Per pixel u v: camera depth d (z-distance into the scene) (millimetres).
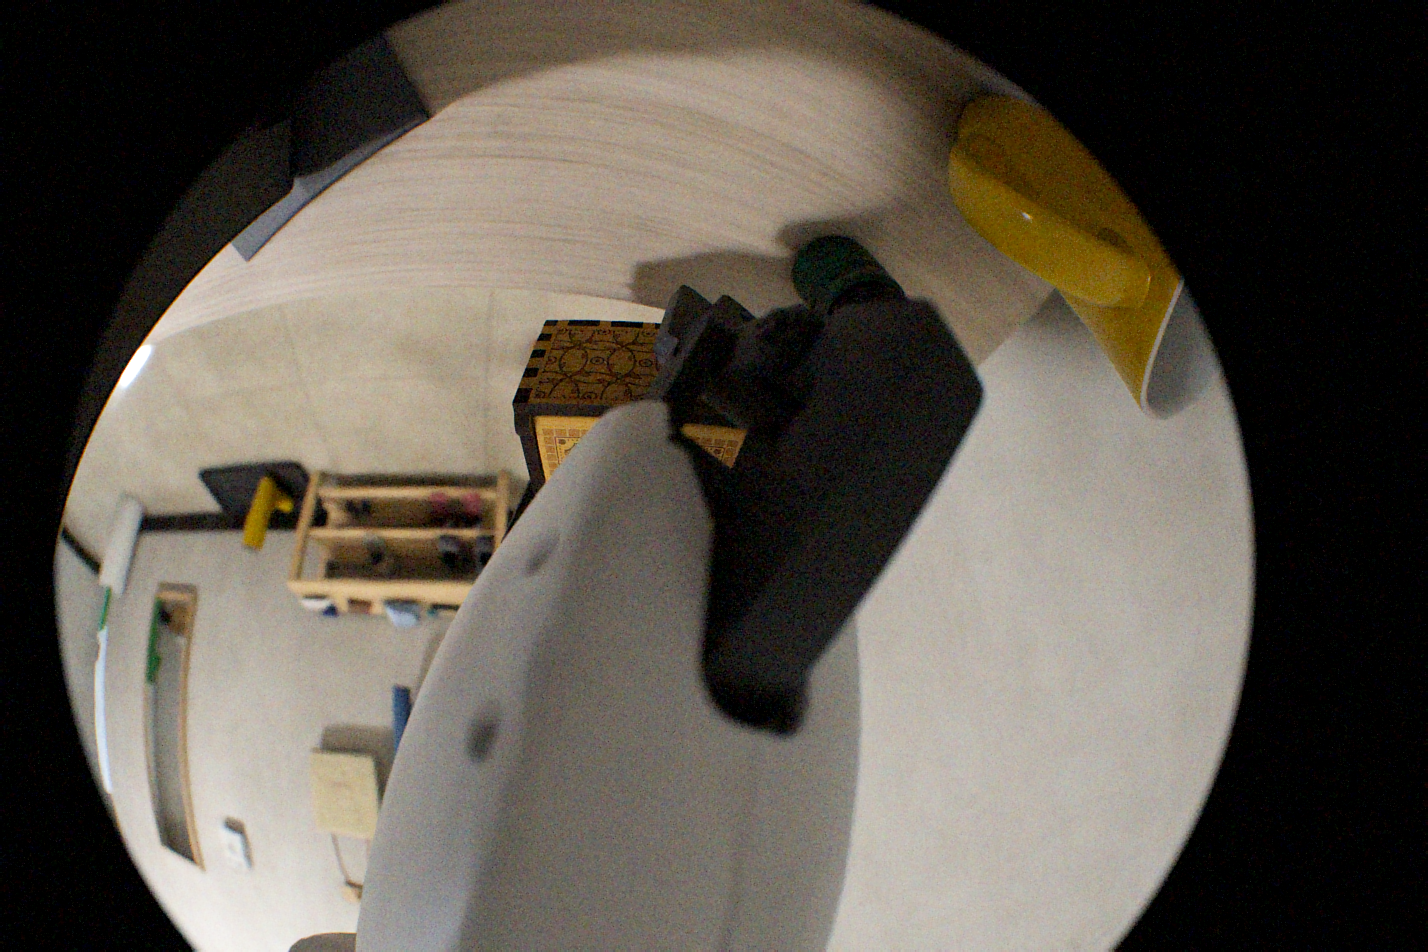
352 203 77
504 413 1244
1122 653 131
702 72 60
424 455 1343
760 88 65
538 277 129
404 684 1358
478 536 1395
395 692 1245
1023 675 201
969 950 163
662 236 120
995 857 183
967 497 252
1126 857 78
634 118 76
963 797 228
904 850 268
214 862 670
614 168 93
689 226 117
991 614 232
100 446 501
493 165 84
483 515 1602
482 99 60
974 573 247
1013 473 213
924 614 291
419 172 77
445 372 1042
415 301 806
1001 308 138
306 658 1245
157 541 1048
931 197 93
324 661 1271
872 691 338
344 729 1204
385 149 64
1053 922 107
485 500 1527
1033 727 186
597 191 100
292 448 1116
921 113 59
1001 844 183
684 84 65
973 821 213
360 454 1253
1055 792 156
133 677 763
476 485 1562
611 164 91
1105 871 89
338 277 101
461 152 76
